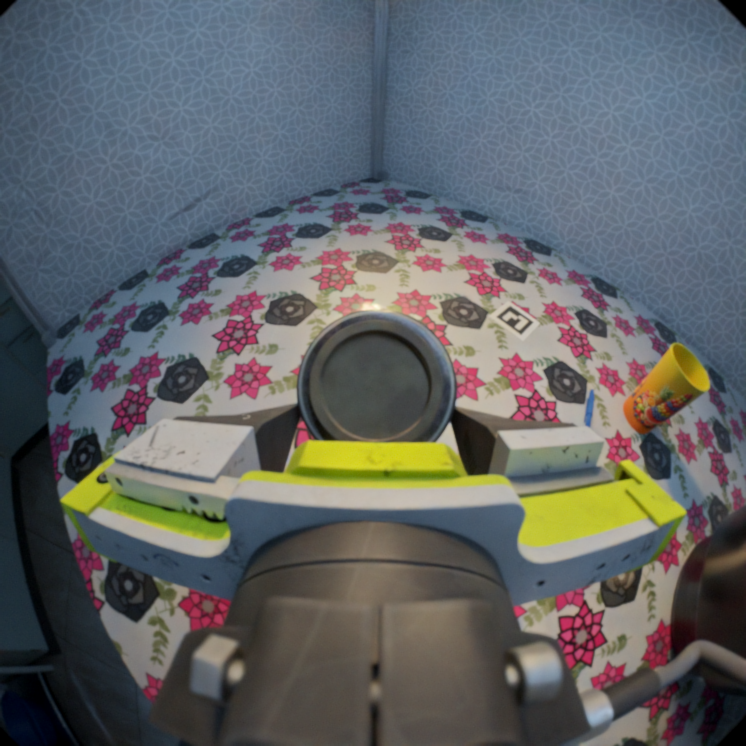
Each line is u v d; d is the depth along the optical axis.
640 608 0.174
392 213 0.680
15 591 0.379
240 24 0.302
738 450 0.272
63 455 0.273
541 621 0.193
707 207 0.274
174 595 0.202
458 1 0.316
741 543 0.103
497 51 0.378
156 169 0.430
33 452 0.909
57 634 0.438
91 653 0.451
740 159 0.155
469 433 0.115
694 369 0.248
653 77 0.197
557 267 0.570
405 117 0.670
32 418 0.842
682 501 0.244
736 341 0.332
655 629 0.151
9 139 0.147
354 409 0.131
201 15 0.238
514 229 0.674
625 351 0.417
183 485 0.060
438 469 0.050
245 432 0.085
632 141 0.327
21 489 0.773
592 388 0.365
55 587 0.564
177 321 0.433
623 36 0.174
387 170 0.849
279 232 0.613
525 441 0.080
